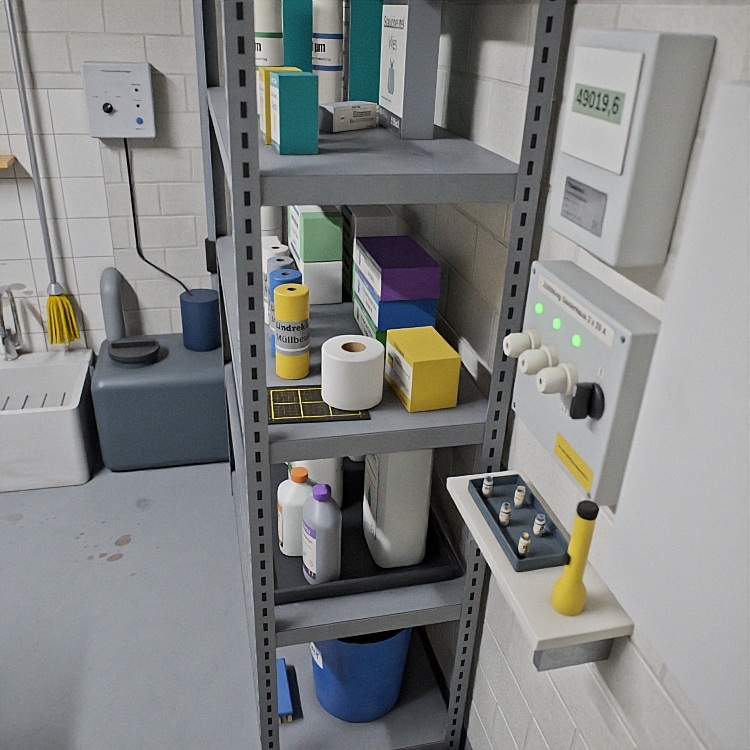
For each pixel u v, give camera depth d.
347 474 1.808
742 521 0.573
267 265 1.441
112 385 2.495
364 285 1.487
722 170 0.565
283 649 1.845
